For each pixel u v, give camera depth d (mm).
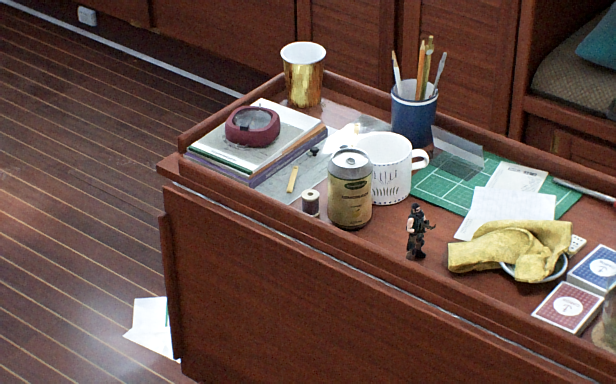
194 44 3566
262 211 1803
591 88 2789
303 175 1887
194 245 1924
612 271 1653
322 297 1775
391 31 3046
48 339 2672
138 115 3470
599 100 2776
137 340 2664
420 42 3009
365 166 1711
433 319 1640
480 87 2957
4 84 3628
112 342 2661
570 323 1565
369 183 1728
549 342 1549
